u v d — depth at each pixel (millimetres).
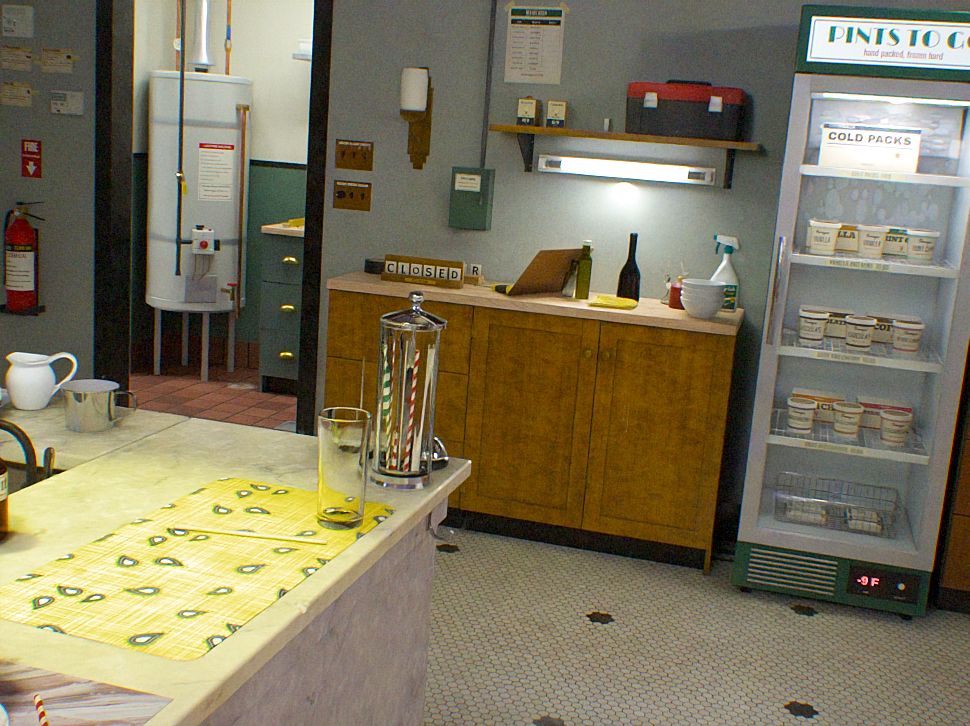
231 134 6112
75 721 989
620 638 3471
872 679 3324
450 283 4195
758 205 4166
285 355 6066
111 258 4948
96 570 1309
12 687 1038
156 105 6058
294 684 1359
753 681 3256
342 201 4603
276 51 6383
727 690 3190
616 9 4187
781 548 3816
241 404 5910
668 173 4164
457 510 4309
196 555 1375
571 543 4206
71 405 1839
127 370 5175
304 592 1294
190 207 6091
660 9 4145
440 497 1713
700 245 4247
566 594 3774
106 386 1913
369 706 1639
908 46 3414
